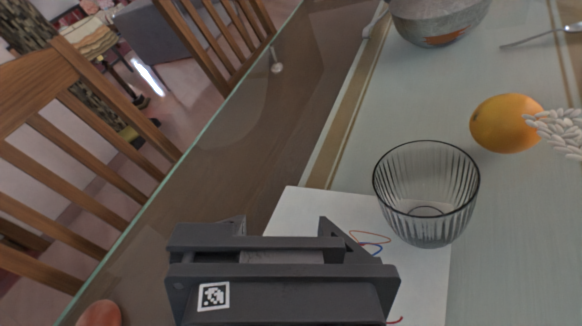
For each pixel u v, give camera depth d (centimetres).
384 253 30.5
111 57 451.3
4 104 56.7
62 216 187.7
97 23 227.5
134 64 384.3
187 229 15.0
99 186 205.7
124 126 220.1
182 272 12.8
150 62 256.3
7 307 159.6
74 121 194.5
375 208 34.4
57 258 172.6
